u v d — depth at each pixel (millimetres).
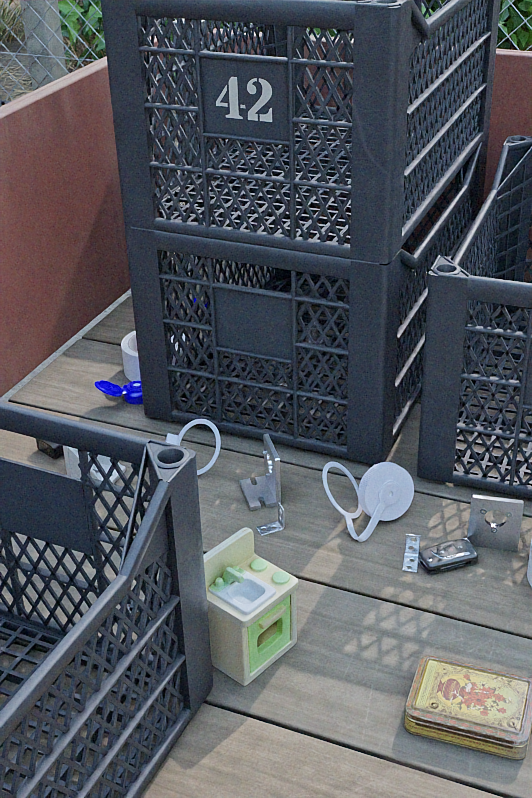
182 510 926
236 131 1242
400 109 1171
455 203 1526
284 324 1354
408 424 1499
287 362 1377
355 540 1285
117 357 1685
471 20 1434
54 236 1630
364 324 1301
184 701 1035
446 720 1011
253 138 1234
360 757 1011
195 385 1467
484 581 1217
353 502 1349
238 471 1413
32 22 3396
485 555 1255
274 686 1090
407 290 1390
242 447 1461
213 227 1320
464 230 1653
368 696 1075
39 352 1652
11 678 1100
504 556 1253
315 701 1071
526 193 1659
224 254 1330
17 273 1558
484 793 973
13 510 1069
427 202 1372
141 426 1513
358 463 1421
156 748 999
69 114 1605
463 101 1488
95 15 5114
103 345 1720
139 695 941
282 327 1357
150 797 979
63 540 1059
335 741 1031
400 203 1245
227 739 1033
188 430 1501
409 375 1492
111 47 1246
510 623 1158
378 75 1136
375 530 1300
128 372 1618
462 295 1223
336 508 1291
